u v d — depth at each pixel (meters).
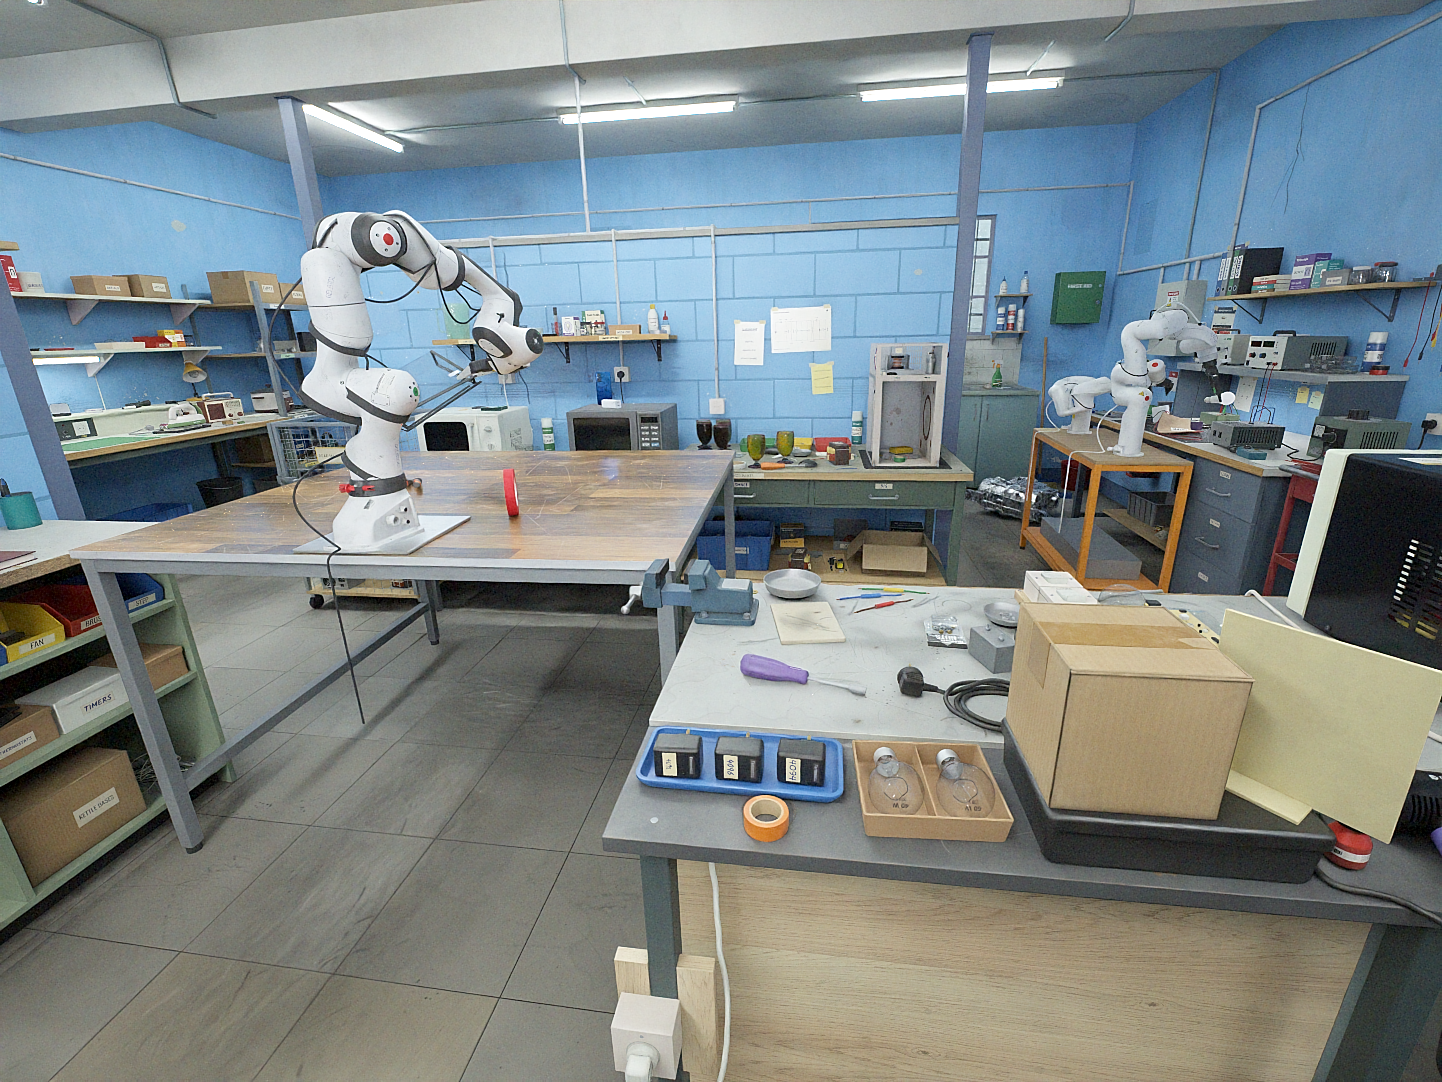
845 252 2.983
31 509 1.775
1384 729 0.525
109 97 3.207
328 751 2.175
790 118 4.526
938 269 2.947
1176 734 0.557
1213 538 2.702
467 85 3.075
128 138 4.063
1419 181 2.493
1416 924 0.557
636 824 0.677
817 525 3.403
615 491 1.900
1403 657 0.873
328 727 2.313
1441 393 2.394
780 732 0.824
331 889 1.621
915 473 2.553
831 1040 0.883
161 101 3.176
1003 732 0.733
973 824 0.633
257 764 2.117
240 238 4.884
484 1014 1.311
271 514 1.739
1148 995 0.781
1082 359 5.321
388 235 1.303
